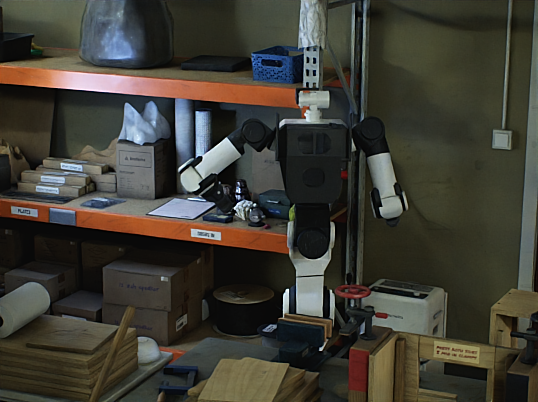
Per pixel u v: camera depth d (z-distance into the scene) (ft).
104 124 21.190
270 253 20.572
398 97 19.161
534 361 10.568
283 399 11.671
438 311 18.706
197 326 20.253
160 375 13.127
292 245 16.605
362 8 18.946
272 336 18.756
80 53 20.534
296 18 19.487
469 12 18.462
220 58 19.476
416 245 19.592
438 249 19.472
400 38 18.940
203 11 20.045
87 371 12.696
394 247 19.737
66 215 19.387
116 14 18.920
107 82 18.595
